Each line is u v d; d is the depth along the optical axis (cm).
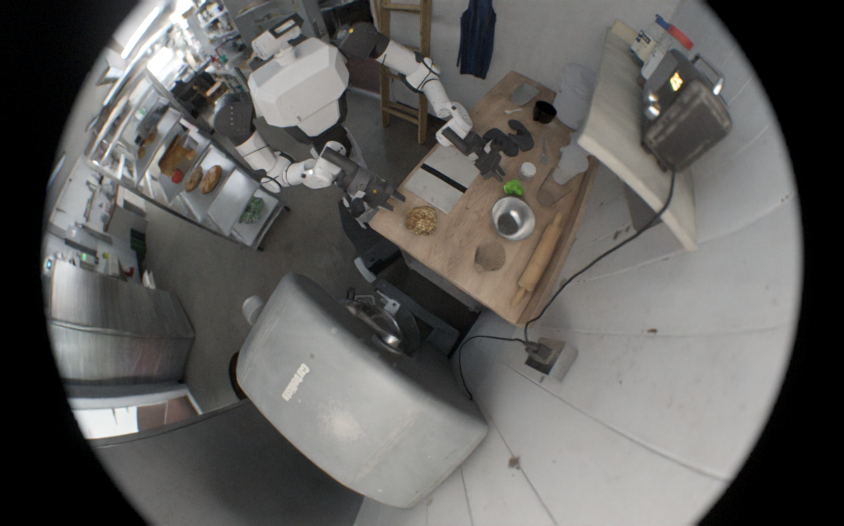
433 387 43.7
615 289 33.9
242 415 64.6
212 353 151.3
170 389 113.3
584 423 21.7
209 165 113.8
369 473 33.2
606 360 26.2
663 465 6.2
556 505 13.5
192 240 182.7
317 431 35.9
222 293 165.9
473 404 47.6
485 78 121.8
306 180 55.1
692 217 17.0
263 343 41.2
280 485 45.4
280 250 173.4
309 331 41.6
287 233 176.9
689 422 6.8
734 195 8.7
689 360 11.3
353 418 36.7
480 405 57.1
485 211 80.1
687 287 16.2
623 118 21.1
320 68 40.6
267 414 36.8
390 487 33.0
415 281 163.4
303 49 38.6
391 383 38.6
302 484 52.8
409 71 60.5
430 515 29.4
